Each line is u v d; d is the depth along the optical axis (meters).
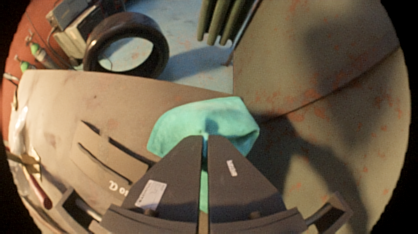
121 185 0.088
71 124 0.095
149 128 0.124
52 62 0.450
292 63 0.326
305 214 0.141
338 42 0.132
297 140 0.272
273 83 0.436
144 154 0.113
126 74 0.967
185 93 0.146
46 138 0.065
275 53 0.428
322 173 0.156
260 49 0.562
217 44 1.365
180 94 0.144
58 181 0.054
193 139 0.089
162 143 0.114
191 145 0.081
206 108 0.113
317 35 0.199
